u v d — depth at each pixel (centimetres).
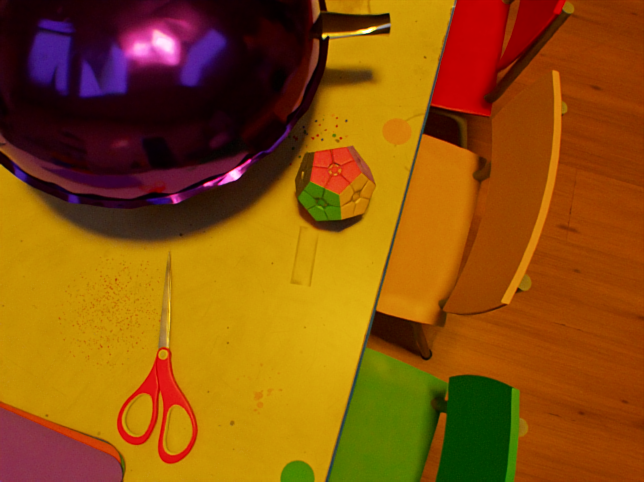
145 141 35.9
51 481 42.9
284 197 51.3
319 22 44.0
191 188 40.7
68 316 48.0
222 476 43.8
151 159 36.8
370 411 70.2
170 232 50.4
